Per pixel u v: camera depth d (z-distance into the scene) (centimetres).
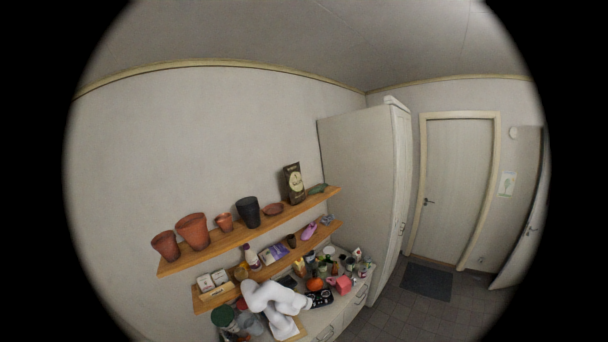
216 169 62.1
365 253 98.4
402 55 65.5
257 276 61.1
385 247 82.8
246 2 24.9
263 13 32.4
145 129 36.6
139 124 34.1
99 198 19.7
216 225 62.6
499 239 55.2
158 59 31.1
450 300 68.3
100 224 18.3
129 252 28.4
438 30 31.3
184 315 40.8
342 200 104.9
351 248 109.7
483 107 61.9
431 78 93.9
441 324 49.5
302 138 97.6
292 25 42.4
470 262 84.1
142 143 36.3
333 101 118.1
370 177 82.0
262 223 64.4
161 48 26.7
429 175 131.8
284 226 92.6
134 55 19.3
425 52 55.1
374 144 74.5
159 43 23.7
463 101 77.3
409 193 119.5
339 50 66.4
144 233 36.3
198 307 37.0
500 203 59.1
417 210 143.7
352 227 103.4
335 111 120.7
